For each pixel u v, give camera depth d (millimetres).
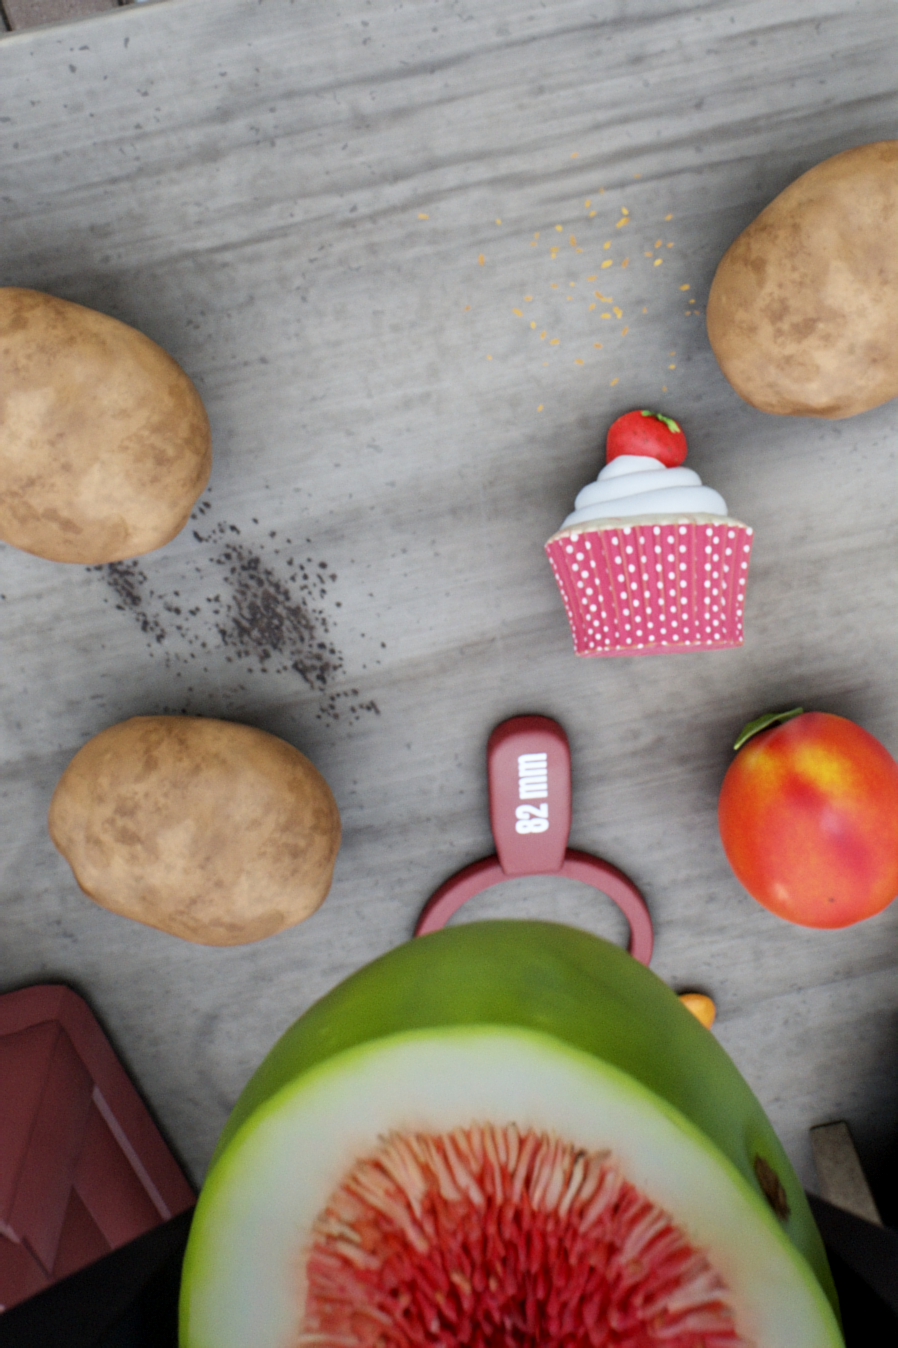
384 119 388
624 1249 90
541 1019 89
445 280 408
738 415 433
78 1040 478
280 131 386
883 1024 542
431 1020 89
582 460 435
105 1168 476
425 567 445
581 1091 88
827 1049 545
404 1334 93
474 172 396
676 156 399
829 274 353
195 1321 94
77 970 497
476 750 474
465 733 471
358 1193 91
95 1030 493
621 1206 89
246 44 377
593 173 399
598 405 428
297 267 402
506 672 463
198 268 400
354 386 418
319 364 414
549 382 423
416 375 418
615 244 408
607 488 405
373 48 380
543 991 91
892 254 348
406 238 402
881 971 531
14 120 379
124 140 384
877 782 433
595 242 407
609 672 466
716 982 526
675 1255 89
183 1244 107
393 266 405
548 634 458
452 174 395
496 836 473
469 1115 89
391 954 100
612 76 389
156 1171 508
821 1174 549
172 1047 515
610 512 394
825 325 357
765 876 430
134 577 437
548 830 472
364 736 468
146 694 454
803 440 439
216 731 425
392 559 442
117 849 406
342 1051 89
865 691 479
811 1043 543
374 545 440
